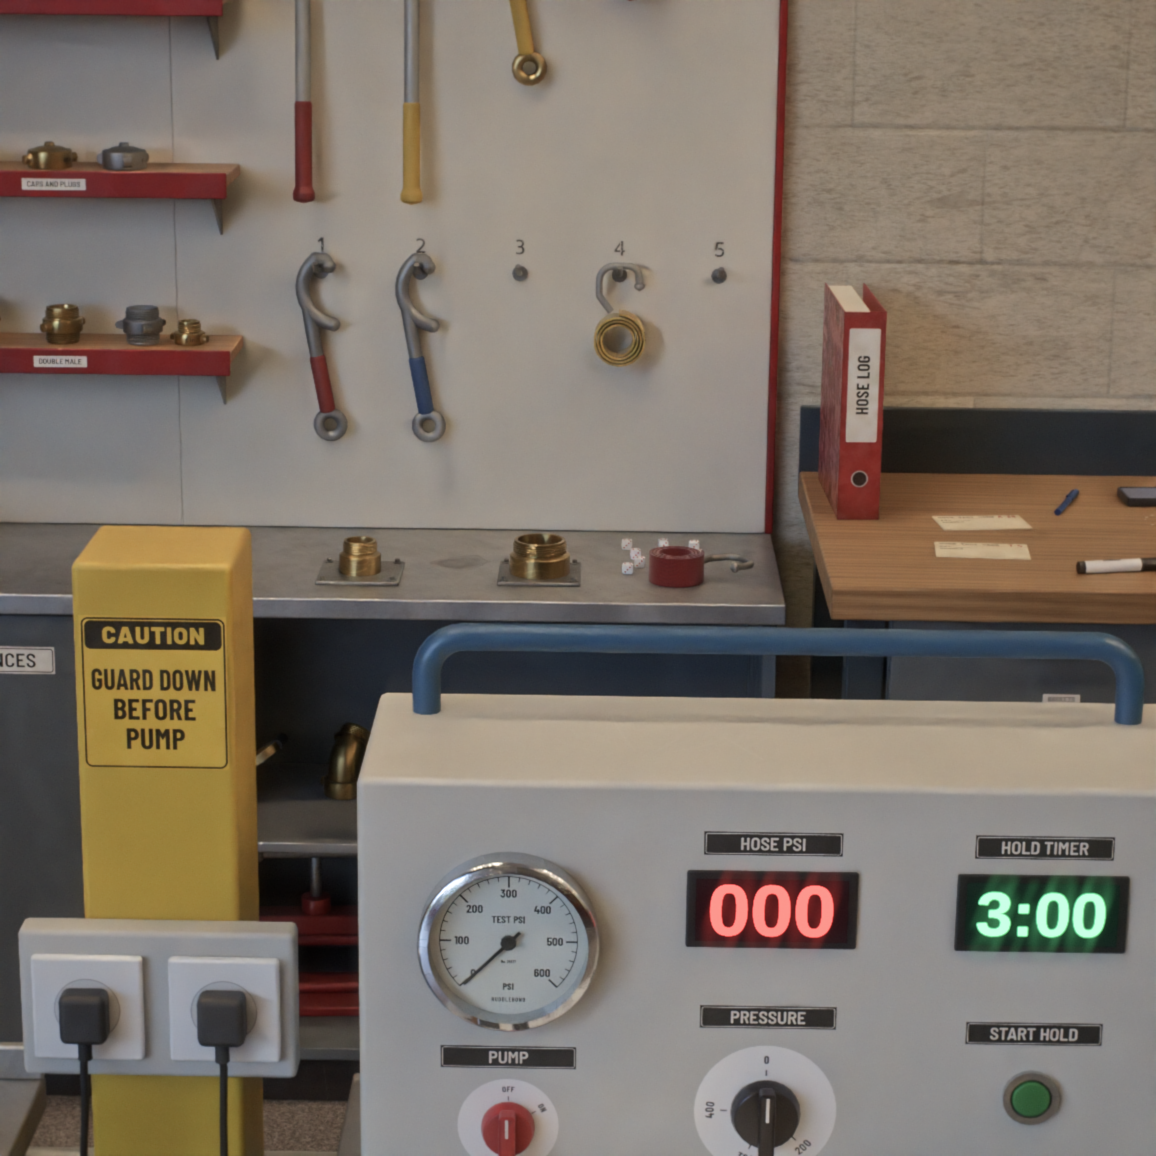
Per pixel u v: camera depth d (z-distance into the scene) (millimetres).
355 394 4251
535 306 4211
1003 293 4218
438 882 2013
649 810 1997
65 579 3996
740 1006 2035
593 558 4143
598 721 2126
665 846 2004
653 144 4145
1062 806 1991
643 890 2013
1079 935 2012
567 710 2152
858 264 4212
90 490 4297
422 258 4166
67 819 4015
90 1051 2100
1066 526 3950
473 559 4130
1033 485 4196
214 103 4139
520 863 1987
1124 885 2002
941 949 2021
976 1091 2050
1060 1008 2032
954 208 4185
